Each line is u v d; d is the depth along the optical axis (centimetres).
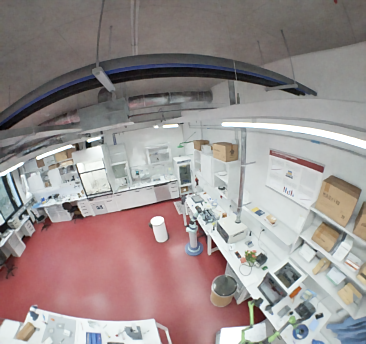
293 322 45.2
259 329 74.7
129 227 420.7
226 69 63.8
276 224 163.5
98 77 44.3
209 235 270.7
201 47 102.6
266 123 40.9
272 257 175.3
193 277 246.7
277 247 173.6
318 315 50.0
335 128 18.1
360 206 51.3
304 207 125.7
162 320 156.4
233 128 242.9
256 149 197.8
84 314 134.0
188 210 417.9
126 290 216.2
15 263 164.5
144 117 505.4
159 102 264.8
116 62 42.0
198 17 54.7
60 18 20.7
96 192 491.2
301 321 55.0
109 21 43.0
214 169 292.6
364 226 35.1
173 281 241.0
